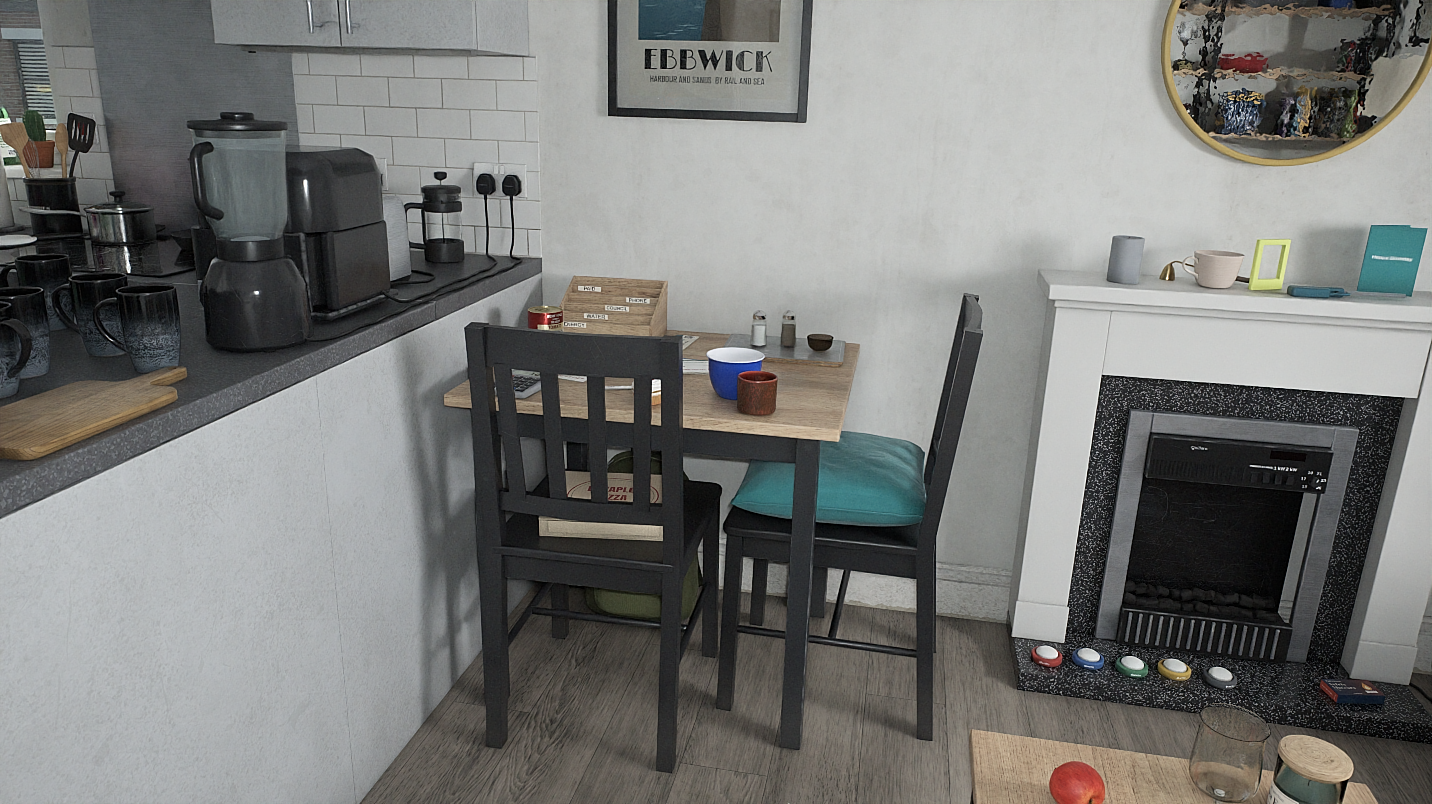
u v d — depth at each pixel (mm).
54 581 1166
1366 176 2208
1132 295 2151
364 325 1822
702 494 2282
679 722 2199
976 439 2551
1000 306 2445
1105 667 2371
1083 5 2222
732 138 2457
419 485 2058
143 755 1334
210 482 1421
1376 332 2140
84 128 2742
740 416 1911
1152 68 2230
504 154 2573
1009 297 2434
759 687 2338
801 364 2294
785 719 2099
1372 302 2074
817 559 2108
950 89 2326
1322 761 1290
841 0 2318
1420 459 2191
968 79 2312
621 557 1961
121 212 2588
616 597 2544
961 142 2355
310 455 1661
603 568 1979
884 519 2061
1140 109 2259
